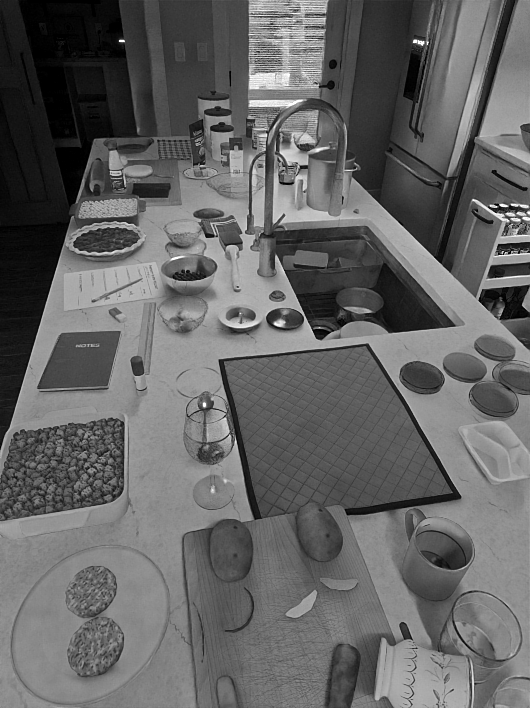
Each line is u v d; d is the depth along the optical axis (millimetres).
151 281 1431
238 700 589
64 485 811
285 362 1133
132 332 1228
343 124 1248
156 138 2667
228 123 2403
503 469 889
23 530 727
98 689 603
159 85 3495
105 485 805
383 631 654
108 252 1465
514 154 2572
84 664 618
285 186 2104
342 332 1483
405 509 836
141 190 1952
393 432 969
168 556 759
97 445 881
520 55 2617
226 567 676
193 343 1197
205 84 3564
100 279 1433
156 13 3231
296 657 627
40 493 795
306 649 635
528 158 2519
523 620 695
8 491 791
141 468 893
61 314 1286
